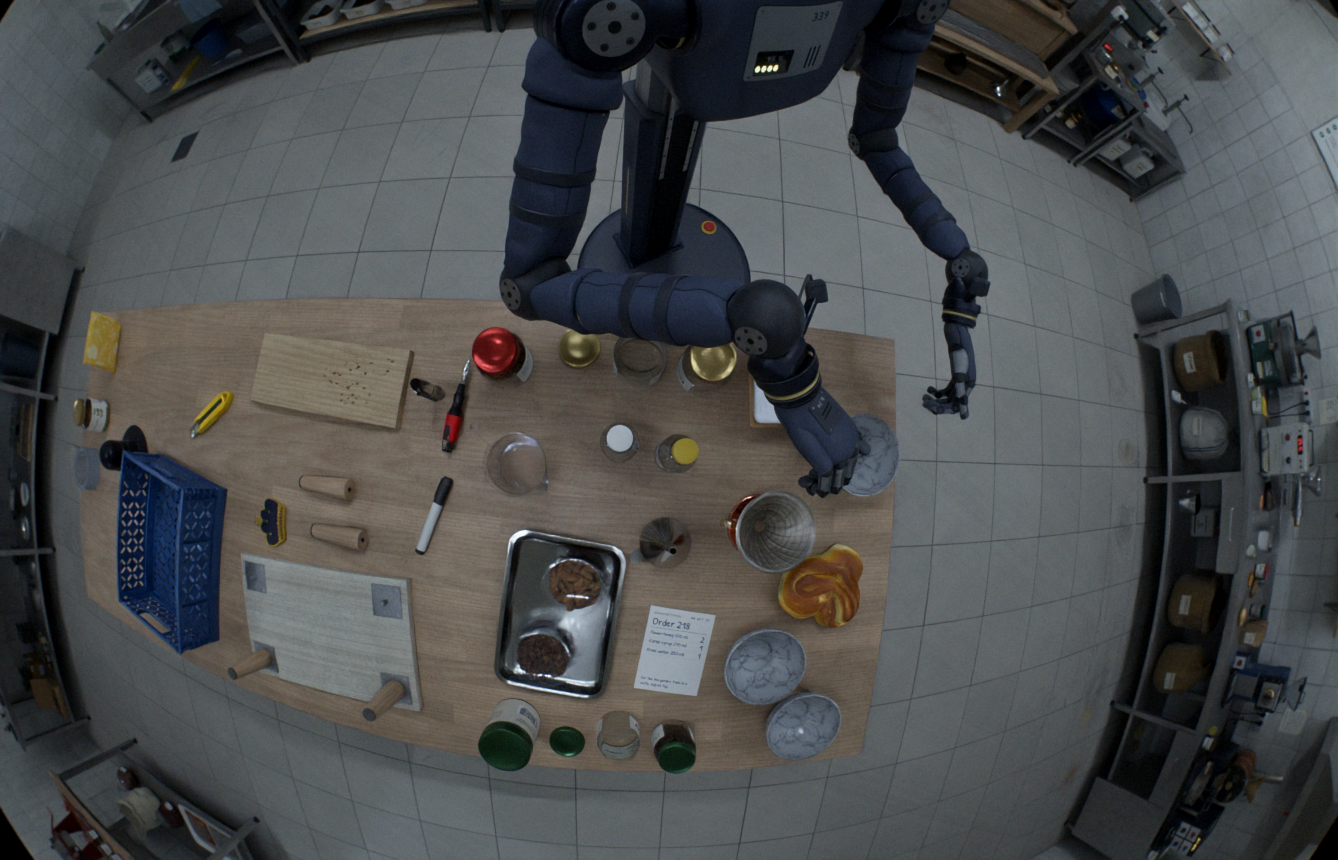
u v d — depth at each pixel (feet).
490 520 2.347
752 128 5.967
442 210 5.364
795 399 1.481
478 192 5.439
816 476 1.860
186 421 2.148
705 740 2.315
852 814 4.971
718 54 1.440
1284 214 2.828
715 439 2.520
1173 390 5.629
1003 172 6.513
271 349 2.234
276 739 4.201
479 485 2.361
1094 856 4.099
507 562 2.254
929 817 5.054
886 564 2.542
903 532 5.507
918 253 6.012
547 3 1.081
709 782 4.877
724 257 4.744
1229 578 4.443
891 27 1.566
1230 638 3.265
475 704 2.206
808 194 5.918
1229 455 4.958
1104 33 3.910
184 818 2.808
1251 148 3.183
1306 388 2.901
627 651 2.340
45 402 3.884
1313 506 2.535
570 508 2.400
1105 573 5.870
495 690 2.232
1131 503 6.098
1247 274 4.237
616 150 5.699
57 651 3.107
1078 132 6.313
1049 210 6.571
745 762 2.318
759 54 1.458
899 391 5.714
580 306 1.679
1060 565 5.752
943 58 6.077
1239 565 3.504
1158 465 6.312
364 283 5.149
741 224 5.744
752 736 2.343
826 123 6.132
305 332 2.332
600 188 5.607
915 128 6.357
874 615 2.500
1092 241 6.674
